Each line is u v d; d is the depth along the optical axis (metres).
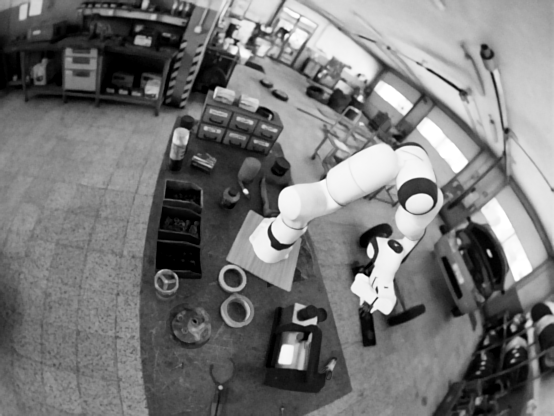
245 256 0.812
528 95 1.038
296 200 0.569
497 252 2.076
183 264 0.657
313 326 0.559
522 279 3.211
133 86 2.134
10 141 0.847
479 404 1.067
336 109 6.917
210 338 0.568
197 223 0.775
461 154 5.925
